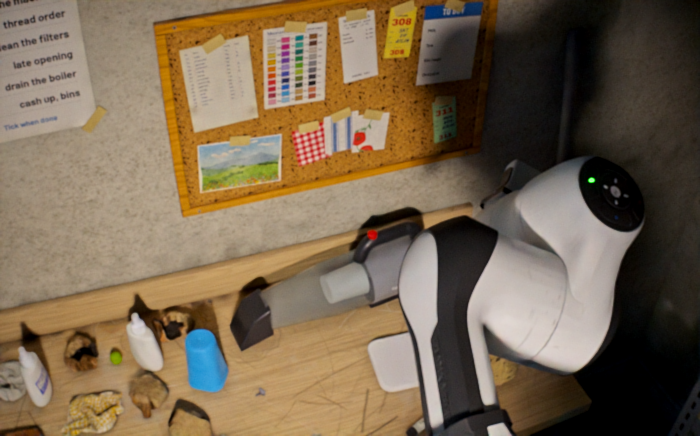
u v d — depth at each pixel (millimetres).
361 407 1177
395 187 1409
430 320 539
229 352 1244
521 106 1430
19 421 1062
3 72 952
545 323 566
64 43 974
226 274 1328
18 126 1008
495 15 1262
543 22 1335
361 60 1204
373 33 1185
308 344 1276
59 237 1148
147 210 1198
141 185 1166
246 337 1232
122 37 1014
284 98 1182
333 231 1406
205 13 1052
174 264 1287
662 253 1974
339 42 1169
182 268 1300
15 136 1014
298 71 1165
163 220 1224
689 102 1651
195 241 1279
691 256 1947
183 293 1310
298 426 1135
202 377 1153
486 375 496
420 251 573
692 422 1362
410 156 1368
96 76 1028
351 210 1395
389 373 1224
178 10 1031
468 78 1319
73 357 1187
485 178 1500
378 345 1272
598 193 584
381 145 1322
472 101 1356
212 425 1118
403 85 1270
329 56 1176
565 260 597
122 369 1185
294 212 1339
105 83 1041
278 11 1087
